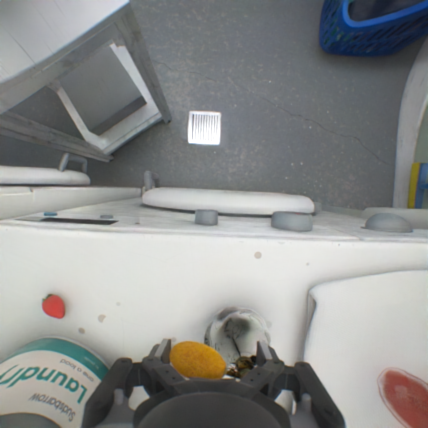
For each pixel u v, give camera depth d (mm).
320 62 1192
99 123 941
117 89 929
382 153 1263
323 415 114
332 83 1208
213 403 91
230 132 1214
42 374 206
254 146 1227
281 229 331
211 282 268
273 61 1183
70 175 668
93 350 271
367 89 1219
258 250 266
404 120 1208
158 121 1090
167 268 263
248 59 1176
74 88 918
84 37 399
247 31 1158
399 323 276
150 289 265
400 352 281
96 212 444
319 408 118
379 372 283
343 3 915
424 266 280
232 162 1231
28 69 395
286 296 274
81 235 256
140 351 273
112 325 268
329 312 258
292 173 1252
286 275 271
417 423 271
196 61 1166
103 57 909
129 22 427
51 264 257
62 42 391
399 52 1206
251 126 1215
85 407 117
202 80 1179
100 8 388
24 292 259
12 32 388
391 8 1047
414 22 1104
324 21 1131
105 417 119
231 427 78
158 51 1151
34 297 260
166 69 1164
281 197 538
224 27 1150
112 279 262
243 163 1234
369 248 273
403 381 267
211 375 186
